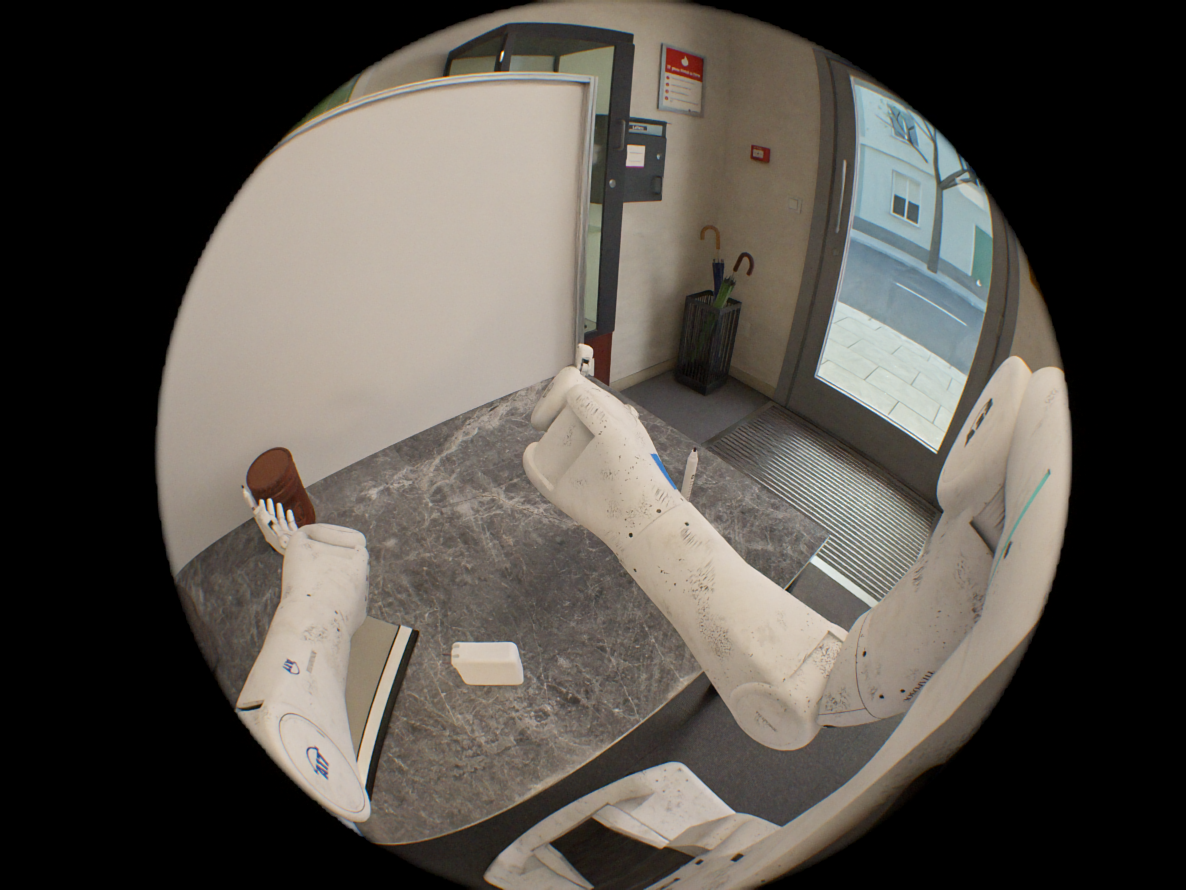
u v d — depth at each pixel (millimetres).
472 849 720
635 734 1106
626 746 1074
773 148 1747
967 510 146
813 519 1782
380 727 443
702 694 1211
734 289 2375
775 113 1601
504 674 508
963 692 51
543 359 1068
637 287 2129
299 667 208
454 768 424
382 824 305
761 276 2207
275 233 472
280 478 592
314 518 708
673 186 1902
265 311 540
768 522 787
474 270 817
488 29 799
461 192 697
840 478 1991
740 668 310
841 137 1424
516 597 646
